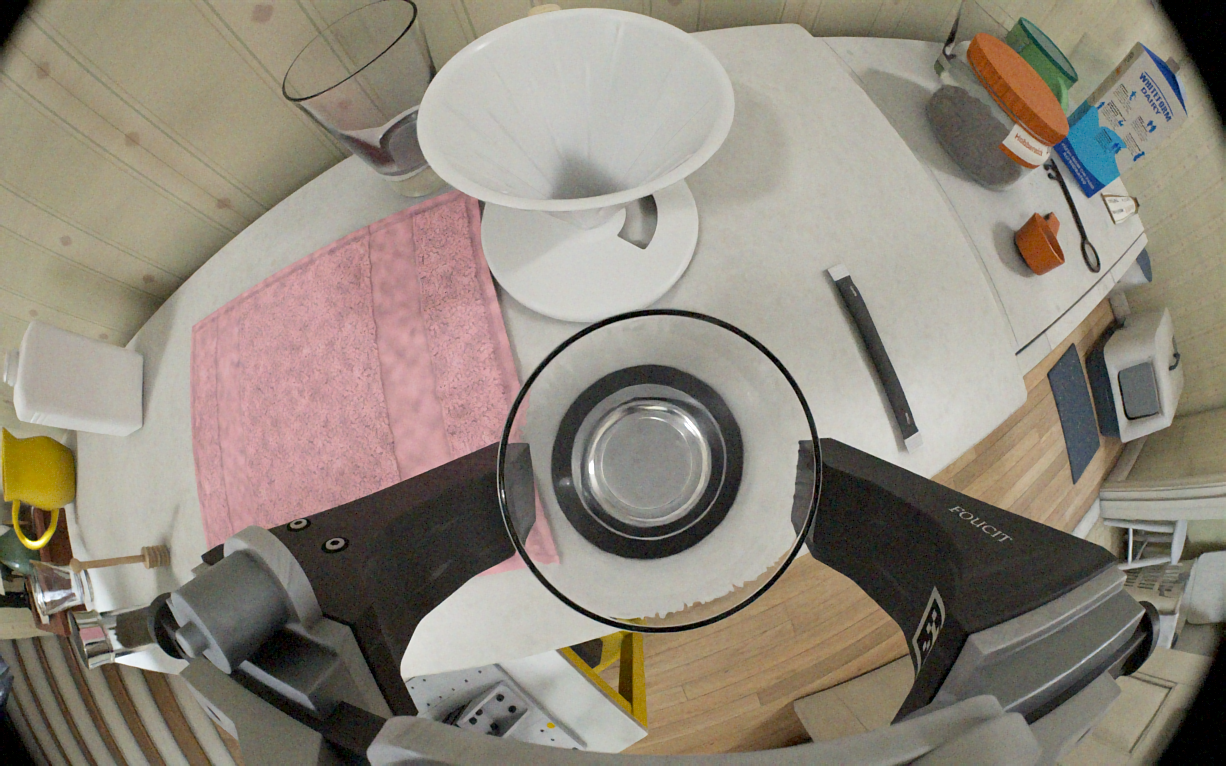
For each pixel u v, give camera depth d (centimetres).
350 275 22.7
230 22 11.1
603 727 46.1
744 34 24.3
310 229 24.2
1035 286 21.1
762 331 20.5
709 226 21.7
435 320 21.6
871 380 19.6
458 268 22.0
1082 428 82.8
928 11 22.7
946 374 19.1
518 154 17.4
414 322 21.7
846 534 8.1
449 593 8.6
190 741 71.6
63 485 21.6
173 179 17.7
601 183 20.5
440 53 21.7
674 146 15.0
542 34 14.2
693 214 21.0
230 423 22.0
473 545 9.4
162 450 22.9
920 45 25.9
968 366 19.0
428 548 8.1
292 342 22.4
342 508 7.5
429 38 20.2
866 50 25.8
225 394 22.4
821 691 83.2
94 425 18.0
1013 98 14.2
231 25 11.3
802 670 85.2
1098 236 20.7
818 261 20.9
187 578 20.9
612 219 21.1
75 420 15.5
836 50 25.9
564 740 45.2
